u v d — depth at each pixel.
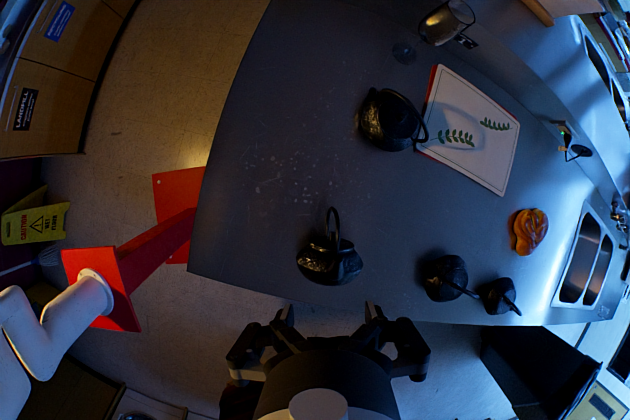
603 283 0.856
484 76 0.490
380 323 0.198
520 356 1.401
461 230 0.564
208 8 1.067
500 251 0.601
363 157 0.495
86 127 1.080
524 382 1.203
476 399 2.199
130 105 1.131
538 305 0.700
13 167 0.704
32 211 0.812
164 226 0.886
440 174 0.526
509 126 0.518
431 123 0.489
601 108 0.414
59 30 0.416
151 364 1.502
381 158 0.500
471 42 0.387
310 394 0.074
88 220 1.219
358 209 0.515
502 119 0.511
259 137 0.459
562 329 2.312
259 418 0.086
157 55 1.088
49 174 1.073
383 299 0.569
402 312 0.586
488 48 0.378
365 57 0.450
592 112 0.407
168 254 0.833
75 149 0.996
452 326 1.792
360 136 0.485
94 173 1.169
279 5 0.398
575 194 0.628
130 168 1.217
